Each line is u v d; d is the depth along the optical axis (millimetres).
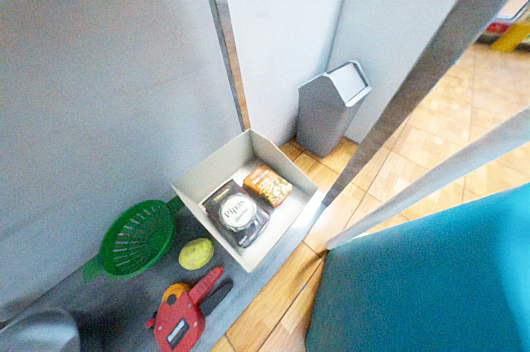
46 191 255
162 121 348
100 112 254
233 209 381
